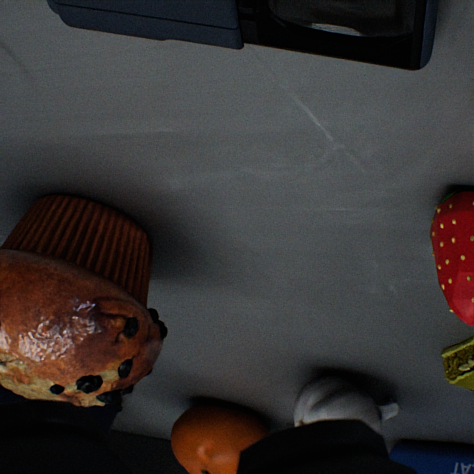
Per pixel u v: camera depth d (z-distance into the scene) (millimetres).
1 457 61
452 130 261
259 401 574
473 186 284
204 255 391
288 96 269
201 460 580
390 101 257
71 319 337
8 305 337
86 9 228
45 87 302
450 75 239
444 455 536
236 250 377
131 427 758
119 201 366
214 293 428
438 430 527
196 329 482
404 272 352
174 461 745
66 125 322
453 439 535
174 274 420
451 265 279
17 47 285
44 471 60
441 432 529
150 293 452
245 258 382
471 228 276
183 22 223
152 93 288
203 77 272
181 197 348
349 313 404
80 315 337
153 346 365
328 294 392
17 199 394
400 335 411
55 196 374
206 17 218
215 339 488
